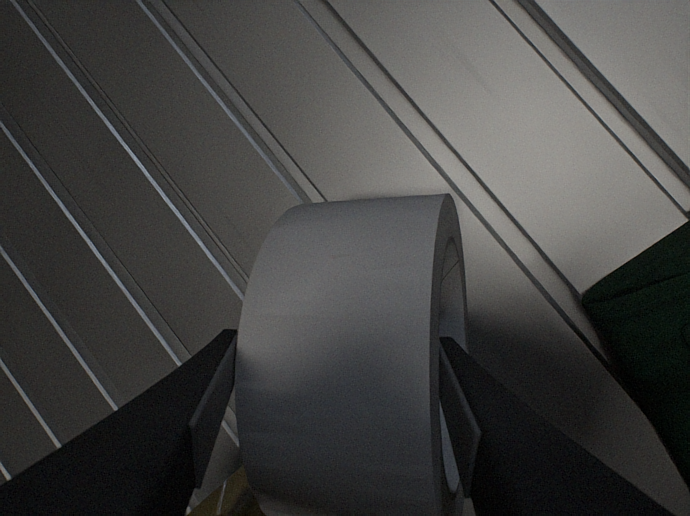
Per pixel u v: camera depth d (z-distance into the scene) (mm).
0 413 308
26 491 70
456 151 196
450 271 179
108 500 69
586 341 191
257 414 117
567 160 183
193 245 243
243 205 231
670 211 175
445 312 191
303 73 212
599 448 194
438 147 210
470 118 193
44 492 70
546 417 199
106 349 272
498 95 188
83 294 271
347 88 207
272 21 213
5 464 319
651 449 188
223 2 220
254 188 228
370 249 122
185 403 93
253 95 221
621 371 199
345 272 119
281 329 118
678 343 173
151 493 72
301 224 138
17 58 263
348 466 112
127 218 254
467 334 201
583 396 194
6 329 296
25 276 288
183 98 233
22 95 265
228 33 221
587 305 179
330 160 214
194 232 244
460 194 199
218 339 122
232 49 221
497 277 198
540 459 81
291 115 217
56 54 256
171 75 234
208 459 99
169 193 250
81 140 257
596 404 192
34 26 258
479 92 190
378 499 113
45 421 299
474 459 91
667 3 167
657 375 173
